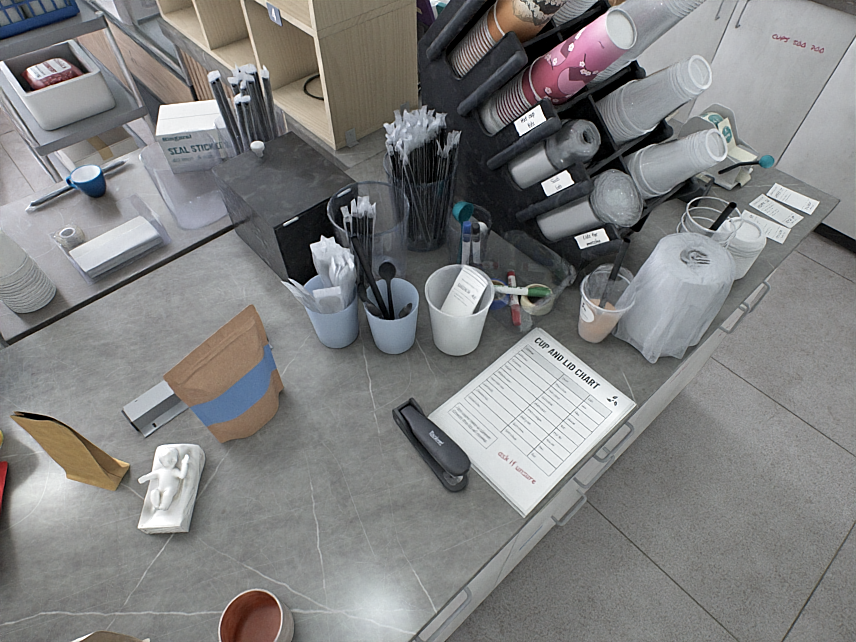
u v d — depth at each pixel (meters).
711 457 1.851
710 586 1.606
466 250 1.079
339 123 1.343
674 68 0.868
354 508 0.838
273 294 1.098
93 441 0.904
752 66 2.283
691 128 1.293
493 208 1.144
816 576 1.624
